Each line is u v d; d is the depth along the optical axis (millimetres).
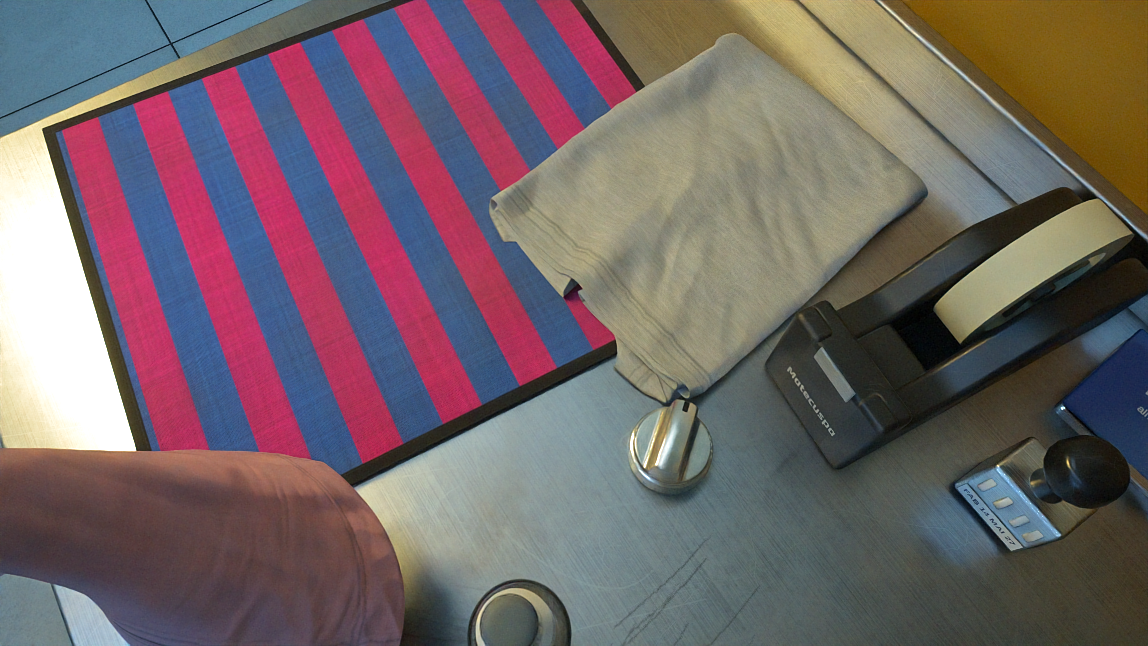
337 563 300
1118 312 458
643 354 456
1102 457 346
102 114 540
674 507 429
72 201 509
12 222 508
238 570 256
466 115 540
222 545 251
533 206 497
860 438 391
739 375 463
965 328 414
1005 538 411
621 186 502
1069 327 397
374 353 463
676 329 462
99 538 208
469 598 408
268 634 271
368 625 307
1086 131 483
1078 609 407
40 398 456
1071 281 439
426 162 523
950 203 515
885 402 378
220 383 455
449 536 422
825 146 522
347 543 311
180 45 1734
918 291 430
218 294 480
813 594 410
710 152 512
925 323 471
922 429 449
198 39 1741
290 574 276
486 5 585
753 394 458
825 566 416
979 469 410
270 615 269
